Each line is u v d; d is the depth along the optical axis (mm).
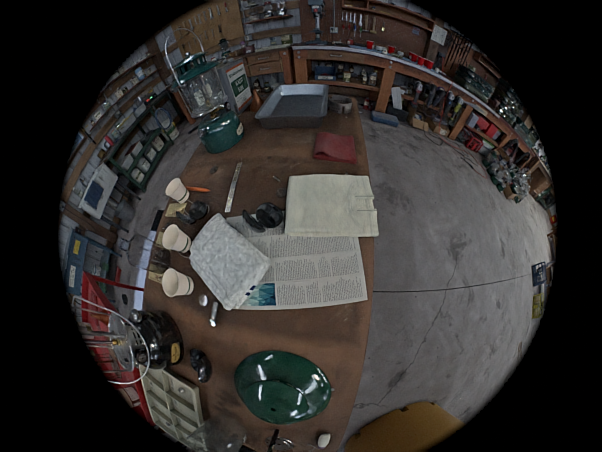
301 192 378
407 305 976
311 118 443
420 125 1611
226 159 456
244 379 226
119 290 1023
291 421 156
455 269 1030
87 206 583
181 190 372
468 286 956
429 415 391
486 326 759
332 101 539
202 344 266
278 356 255
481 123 1134
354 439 494
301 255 336
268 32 1057
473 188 1336
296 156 440
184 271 330
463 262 1042
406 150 1523
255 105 541
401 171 1404
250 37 1079
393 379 764
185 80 208
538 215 1107
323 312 294
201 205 375
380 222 1218
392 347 871
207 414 179
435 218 1210
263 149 459
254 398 174
